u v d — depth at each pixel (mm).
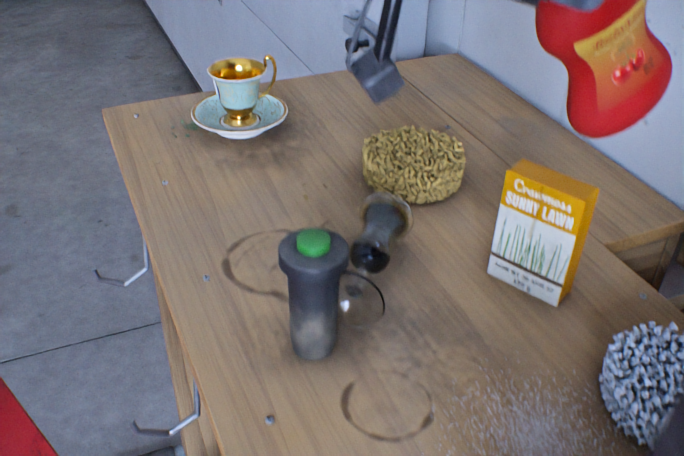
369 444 511
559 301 638
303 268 510
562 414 536
